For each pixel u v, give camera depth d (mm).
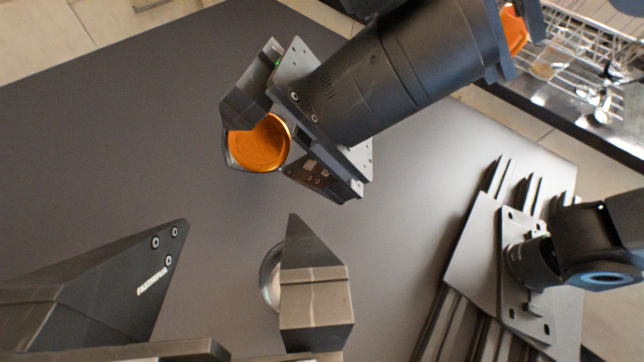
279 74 142
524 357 333
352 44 143
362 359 315
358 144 193
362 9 114
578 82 639
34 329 75
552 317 329
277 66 148
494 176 464
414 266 386
